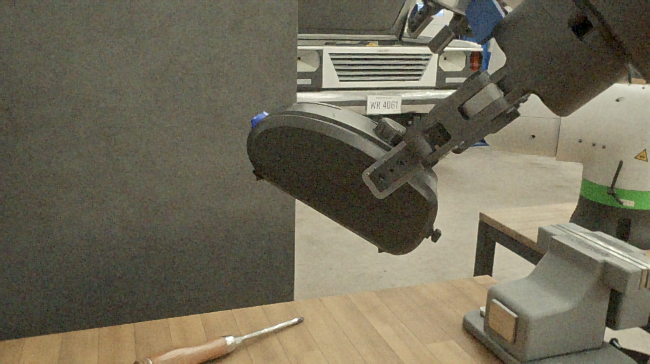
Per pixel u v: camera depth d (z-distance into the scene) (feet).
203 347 2.088
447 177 16.399
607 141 3.045
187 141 2.932
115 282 2.995
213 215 3.075
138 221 2.954
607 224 3.139
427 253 10.984
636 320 2.227
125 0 2.677
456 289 2.761
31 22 2.577
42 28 2.597
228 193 3.072
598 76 1.122
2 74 2.591
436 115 1.113
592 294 2.106
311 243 11.324
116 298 3.018
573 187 15.719
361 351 2.224
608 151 3.071
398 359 2.178
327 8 18.715
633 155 3.011
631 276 2.000
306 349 2.228
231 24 2.858
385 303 2.606
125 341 2.251
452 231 12.174
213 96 2.918
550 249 2.302
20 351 2.168
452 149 1.198
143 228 2.972
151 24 2.739
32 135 2.694
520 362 2.095
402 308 2.565
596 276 2.095
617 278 2.038
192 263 3.105
